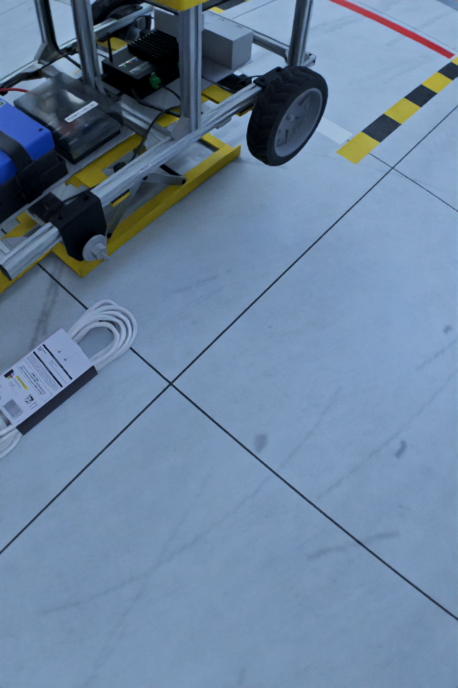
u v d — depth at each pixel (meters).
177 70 0.739
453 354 0.752
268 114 0.698
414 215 0.875
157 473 0.652
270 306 0.773
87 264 0.764
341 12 1.221
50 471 0.644
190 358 0.728
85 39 0.599
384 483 0.658
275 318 0.764
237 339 0.745
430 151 0.961
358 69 1.082
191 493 0.642
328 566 0.607
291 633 0.567
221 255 0.812
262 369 0.726
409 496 0.651
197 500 0.639
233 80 0.775
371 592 0.592
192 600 0.581
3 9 1.209
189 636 0.560
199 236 0.827
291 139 0.816
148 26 0.909
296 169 0.909
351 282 0.801
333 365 0.734
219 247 0.819
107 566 0.594
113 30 0.814
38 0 0.647
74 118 0.615
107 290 0.773
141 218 0.804
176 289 0.779
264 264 0.808
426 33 1.208
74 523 0.615
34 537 0.603
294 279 0.798
